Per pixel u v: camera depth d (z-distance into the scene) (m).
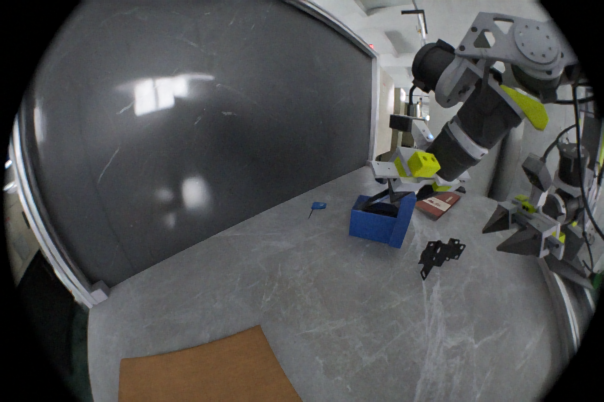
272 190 0.413
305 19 0.281
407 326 0.150
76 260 0.092
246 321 0.168
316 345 0.144
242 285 0.218
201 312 0.168
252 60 0.253
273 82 0.309
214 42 0.184
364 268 0.246
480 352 0.083
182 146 0.225
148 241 0.212
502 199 0.845
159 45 0.120
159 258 0.233
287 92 0.346
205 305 0.179
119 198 0.159
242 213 0.364
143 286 0.179
